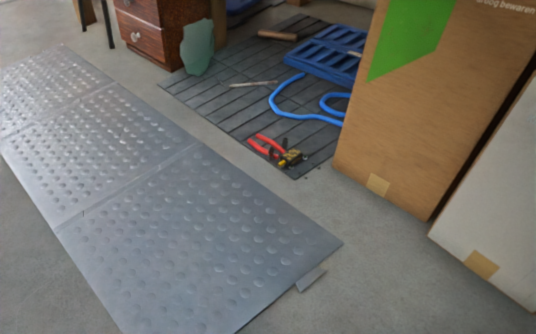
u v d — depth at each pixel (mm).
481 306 685
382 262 770
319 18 1482
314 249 808
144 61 1469
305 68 1241
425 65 648
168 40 1287
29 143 1219
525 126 545
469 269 733
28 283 868
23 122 1306
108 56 1542
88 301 814
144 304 784
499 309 677
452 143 679
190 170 1024
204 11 1306
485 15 545
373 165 850
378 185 867
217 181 982
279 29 1463
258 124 1108
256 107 1162
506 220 629
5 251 942
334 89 1162
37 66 1567
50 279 866
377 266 766
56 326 787
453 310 688
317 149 1003
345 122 852
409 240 793
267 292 760
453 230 728
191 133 1135
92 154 1133
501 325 659
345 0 1524
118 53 1546
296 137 1046
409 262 761
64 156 1147
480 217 667
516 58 541
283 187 941
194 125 1159
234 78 1286
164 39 1279
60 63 1555
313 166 966
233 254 830
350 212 862
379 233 815
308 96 1159
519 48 532
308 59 1237
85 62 1528
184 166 1038
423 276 738
